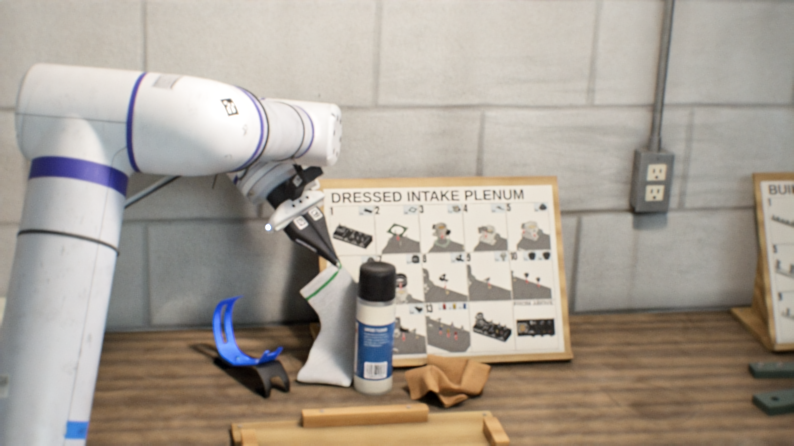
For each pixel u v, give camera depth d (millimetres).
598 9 2590
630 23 2608
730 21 2645
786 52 2687
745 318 2752
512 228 2575
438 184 2564
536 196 2595
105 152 1693
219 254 2600
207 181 2550
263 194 2394
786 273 2661
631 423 2339
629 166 2702
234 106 1709
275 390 2393
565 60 2607
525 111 2626
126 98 1686
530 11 2564
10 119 2446
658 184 2672
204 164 1702
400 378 2459
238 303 2639
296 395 2379
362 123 2571
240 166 1812
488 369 2390
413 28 2532
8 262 2529
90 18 2417
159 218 2556
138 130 1681
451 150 2622
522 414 2352
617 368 2538
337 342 2458
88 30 2423
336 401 2365
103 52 2440
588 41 2604
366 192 2535
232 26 2469
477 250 2555
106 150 1694
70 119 1688
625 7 2596
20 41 2407
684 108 2687
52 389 1622
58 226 1659
